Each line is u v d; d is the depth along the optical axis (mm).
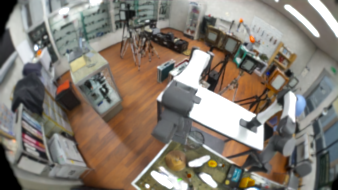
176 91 242
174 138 357
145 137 1376
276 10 1613
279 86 870
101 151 1078
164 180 356
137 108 1663
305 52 1509
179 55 2954
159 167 457
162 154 509
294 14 906
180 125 327
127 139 1300
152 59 2635
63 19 1132
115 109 1448
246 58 1014
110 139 1234
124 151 1176
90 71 826
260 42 2712
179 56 2915
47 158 242
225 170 467
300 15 692
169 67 2045
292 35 1662
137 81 2056
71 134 994
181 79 266
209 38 1297
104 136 1236
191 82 264
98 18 2089
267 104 1286
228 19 2995
